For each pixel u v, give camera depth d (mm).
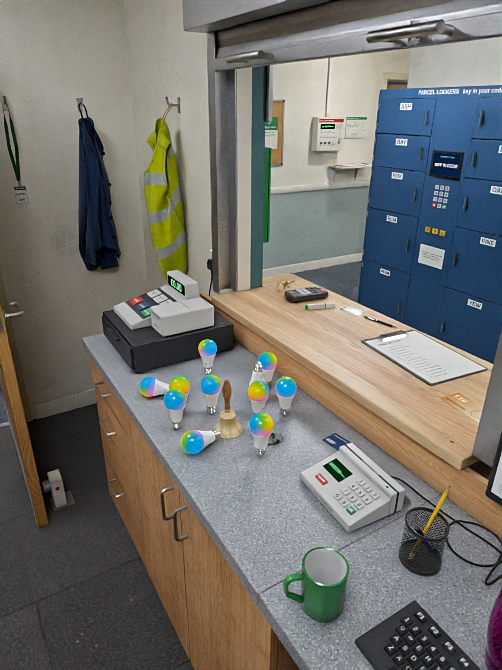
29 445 2029
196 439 1249
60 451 2700
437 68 3492
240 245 1978
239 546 1009
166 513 1441
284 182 5232
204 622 1336
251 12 1304
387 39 969
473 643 830
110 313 1877
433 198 3214
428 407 1255
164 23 2112
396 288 3656
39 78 2370
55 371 2942
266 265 5500
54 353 2899
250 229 1976
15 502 2347
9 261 2592
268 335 1660
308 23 1255
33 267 2665
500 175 2800
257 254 2037
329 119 5132
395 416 1217
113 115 2602
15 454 2672
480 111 2821
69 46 2388
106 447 2079
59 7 2311
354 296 5016
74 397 3052
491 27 847
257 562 974
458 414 1227
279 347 1615
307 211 5528
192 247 2352
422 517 992
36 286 2709
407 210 3417
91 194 2542
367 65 5250
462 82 3354
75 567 2018
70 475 2524
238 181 1871
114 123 2619
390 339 1613
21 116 2388
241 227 1950
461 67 3338
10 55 2279
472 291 3112
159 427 1385
